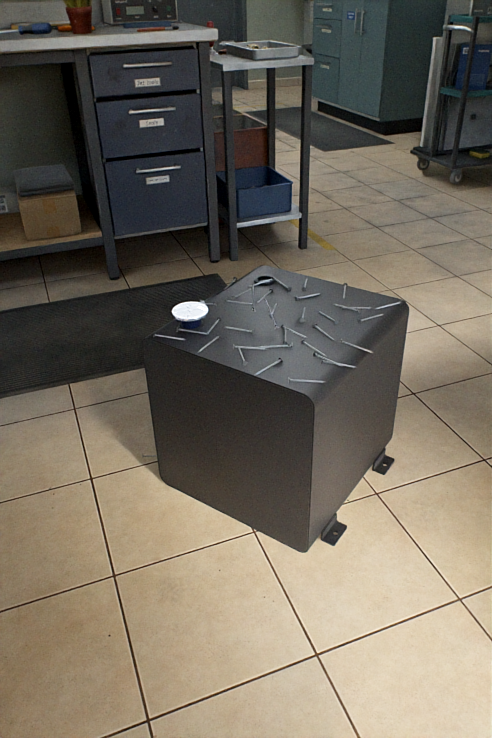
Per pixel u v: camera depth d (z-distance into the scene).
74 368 1.846
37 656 1.066
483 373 1.780
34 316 2.142
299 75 6.447
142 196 2.258
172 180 2.268
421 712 0.970
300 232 2.576
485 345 1.912
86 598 1.163
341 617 1.117
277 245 2.658
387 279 2.338
